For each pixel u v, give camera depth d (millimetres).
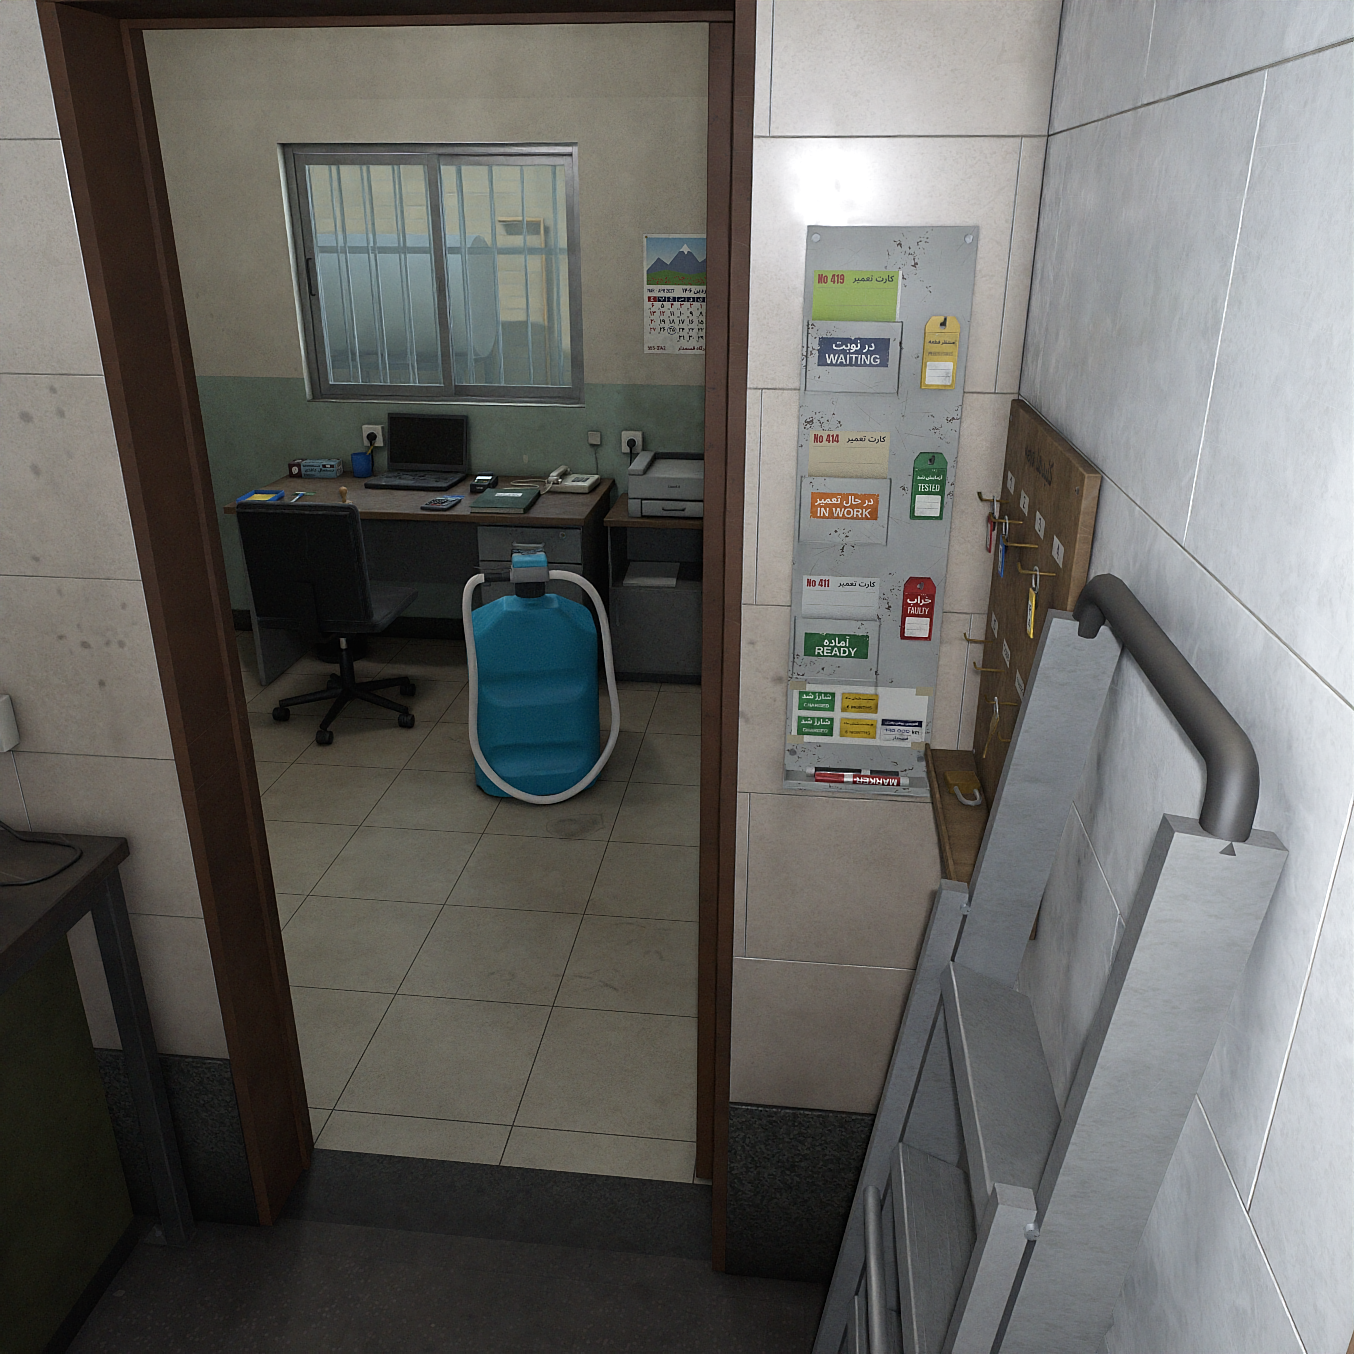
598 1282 2098
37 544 1716
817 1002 1868
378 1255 2150
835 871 1772
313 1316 2032
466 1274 2113
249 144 4506
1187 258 823
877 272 1432
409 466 4853
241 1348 1975
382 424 4871
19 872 1784
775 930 1825
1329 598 576
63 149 1495
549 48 4256
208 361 4855
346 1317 2030
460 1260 2141
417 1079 2584
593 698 3776
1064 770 987
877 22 1336
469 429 4836
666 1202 2267
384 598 4289
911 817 1721
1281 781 623
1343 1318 528
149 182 1636
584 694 3733
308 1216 2233
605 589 4858
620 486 4854
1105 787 975
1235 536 706
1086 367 1113
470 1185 2305
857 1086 1923
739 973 1864
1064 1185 703
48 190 1517
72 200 1519
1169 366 853
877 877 1767
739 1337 1996
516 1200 2270
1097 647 939
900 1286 1035
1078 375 1145
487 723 3716
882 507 1533
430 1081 2578
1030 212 1393
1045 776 992
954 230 1406
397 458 4856
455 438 4803
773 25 1350
